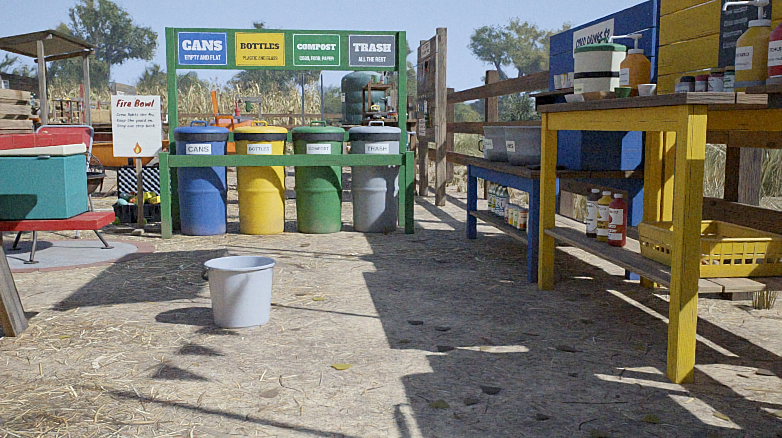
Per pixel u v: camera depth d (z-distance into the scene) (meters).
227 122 9.078
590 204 3.198
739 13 2.879
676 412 2.029
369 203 5.394
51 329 2.857
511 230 4.152
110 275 3.889
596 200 3.184
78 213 2.744
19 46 14.152
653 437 1.867
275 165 5.213
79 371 2.368
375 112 10.106
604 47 3.640
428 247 4.789
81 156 2.795
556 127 3.317
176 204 5.555
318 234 5.362
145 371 2.368
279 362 2.459
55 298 3.370
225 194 5.370
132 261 4.291
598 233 3.102
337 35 5.570
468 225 5.124
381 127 5.339
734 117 2.876
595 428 1.923
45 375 2.330
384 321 2.975
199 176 5.208
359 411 2.037
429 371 2.369
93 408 2.058
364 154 5.282
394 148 5.407
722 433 1.892
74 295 3.430
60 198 2.617
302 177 5.342
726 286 2.246
